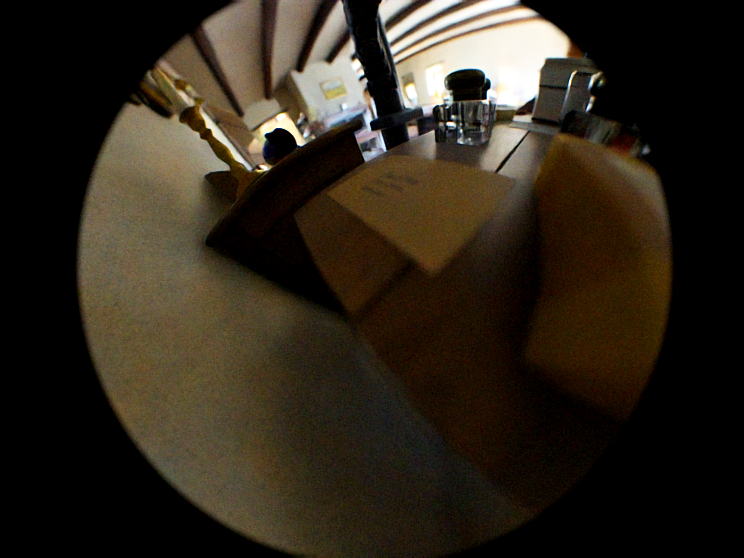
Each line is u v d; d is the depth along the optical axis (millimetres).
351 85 1872
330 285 72
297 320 291
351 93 2028
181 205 120
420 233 67
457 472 105
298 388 149
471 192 71
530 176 61
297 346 224
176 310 67
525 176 63
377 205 95
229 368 89
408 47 1222
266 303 235
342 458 87
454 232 60
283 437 73
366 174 140
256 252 239
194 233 137
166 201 87
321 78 1478
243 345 128
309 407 133
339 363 289
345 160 249
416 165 114
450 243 58
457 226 62
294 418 103
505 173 71
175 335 55
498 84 1249
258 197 188
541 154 69
